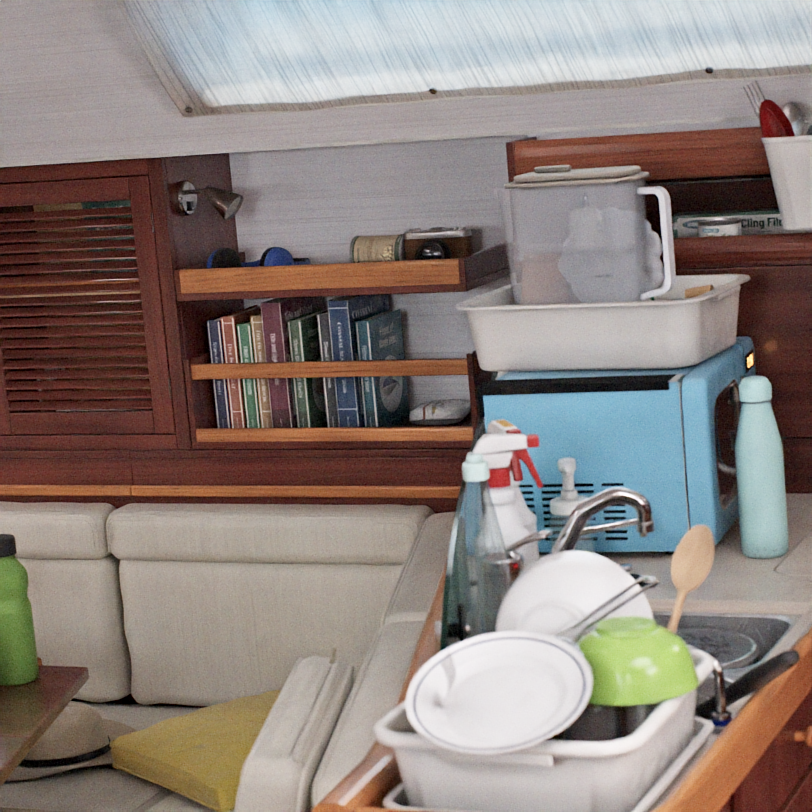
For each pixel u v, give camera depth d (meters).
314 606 4.218
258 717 3.995
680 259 3.769
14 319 4.488
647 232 3.618
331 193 4.460
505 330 3.559
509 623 2.587
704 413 3.345
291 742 2.766
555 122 3.883
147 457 4.408
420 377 4.459
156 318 4.346
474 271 4.117
